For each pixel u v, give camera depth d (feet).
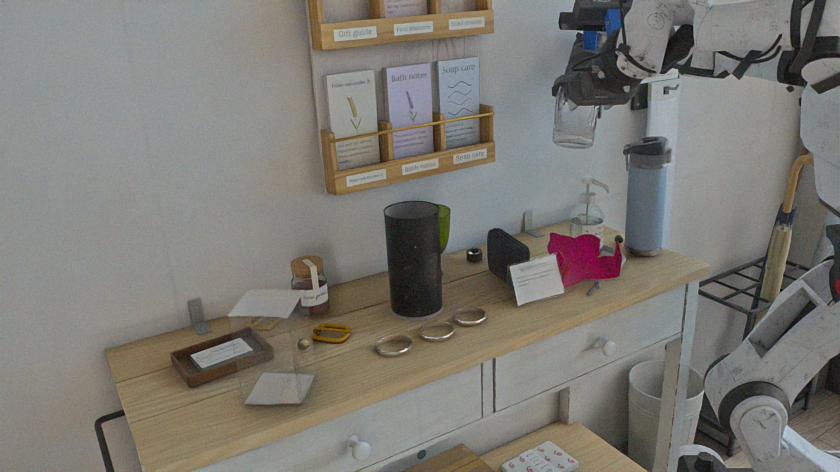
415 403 3.728
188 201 4.031
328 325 4.117
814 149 4.202
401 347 3.889
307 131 4.296
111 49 3.581
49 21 3.392
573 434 6.162
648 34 3.251
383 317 4.241
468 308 4.244
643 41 3.243
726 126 6.479
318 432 3.445
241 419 3.313
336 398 3.446
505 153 5.168
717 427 6.871
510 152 5.191
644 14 3.296
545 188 5.483
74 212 3.717
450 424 3.913
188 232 4.085
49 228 3.672
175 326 4.209
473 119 4.814
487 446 6.008
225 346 3.868
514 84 5.027
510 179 5.267
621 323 4.464
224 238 4.213
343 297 4.528
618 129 5.724
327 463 3.531
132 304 4.030
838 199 4.038
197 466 3.088
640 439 6.478
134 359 3.889
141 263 3.990
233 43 3.904
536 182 5.414
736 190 6.859
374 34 4.120
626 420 7.003
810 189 7.221
